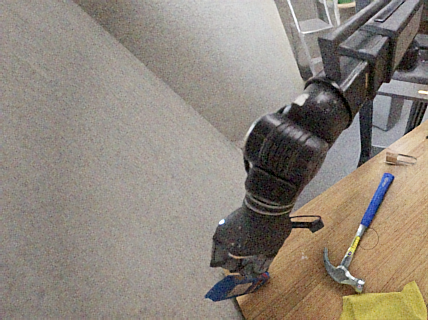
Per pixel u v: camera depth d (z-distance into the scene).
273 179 0.180
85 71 0.446
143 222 0.293
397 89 0.559
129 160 0.363
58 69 0.371
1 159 0.198
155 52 0.922
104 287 0.197
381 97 1.546
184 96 1.114
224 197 0.627
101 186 0.274
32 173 0.213
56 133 0.272
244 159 0.179
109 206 0.264
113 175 0.306
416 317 0.305
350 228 0.410
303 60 1.801
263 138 0.150
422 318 0.312
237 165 1.123
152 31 0.873
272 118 0.157
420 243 0.404
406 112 2.099
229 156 1.108
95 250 0.213
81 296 0.178
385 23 0.299
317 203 0.437
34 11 0.440
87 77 0.436
